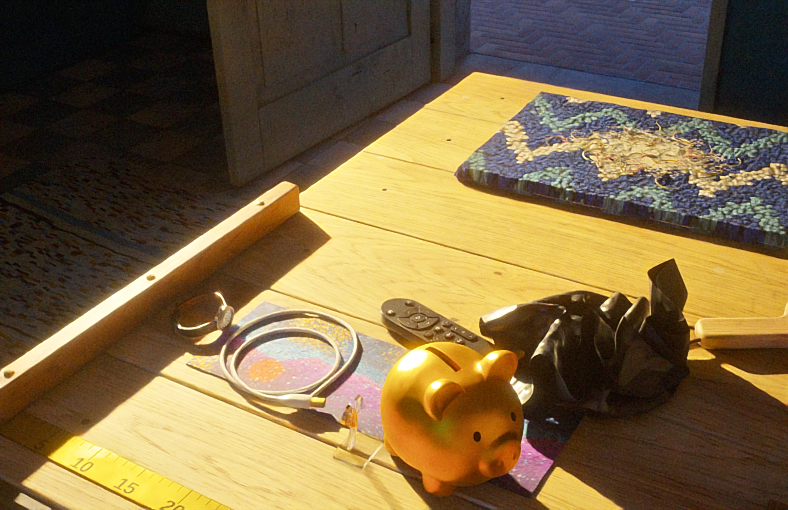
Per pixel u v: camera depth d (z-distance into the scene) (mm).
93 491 794
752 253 1070
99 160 3208
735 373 894
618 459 804
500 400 724
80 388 909
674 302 884
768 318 936
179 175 3100
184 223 2823
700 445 815
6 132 3451
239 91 2879
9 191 3037
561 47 4006
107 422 867
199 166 3161
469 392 720
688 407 857
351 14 3210
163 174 3104
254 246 1120
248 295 1033
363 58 3328
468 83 1526
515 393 746
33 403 893
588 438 827
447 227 1142
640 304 912
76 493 793
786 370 896
